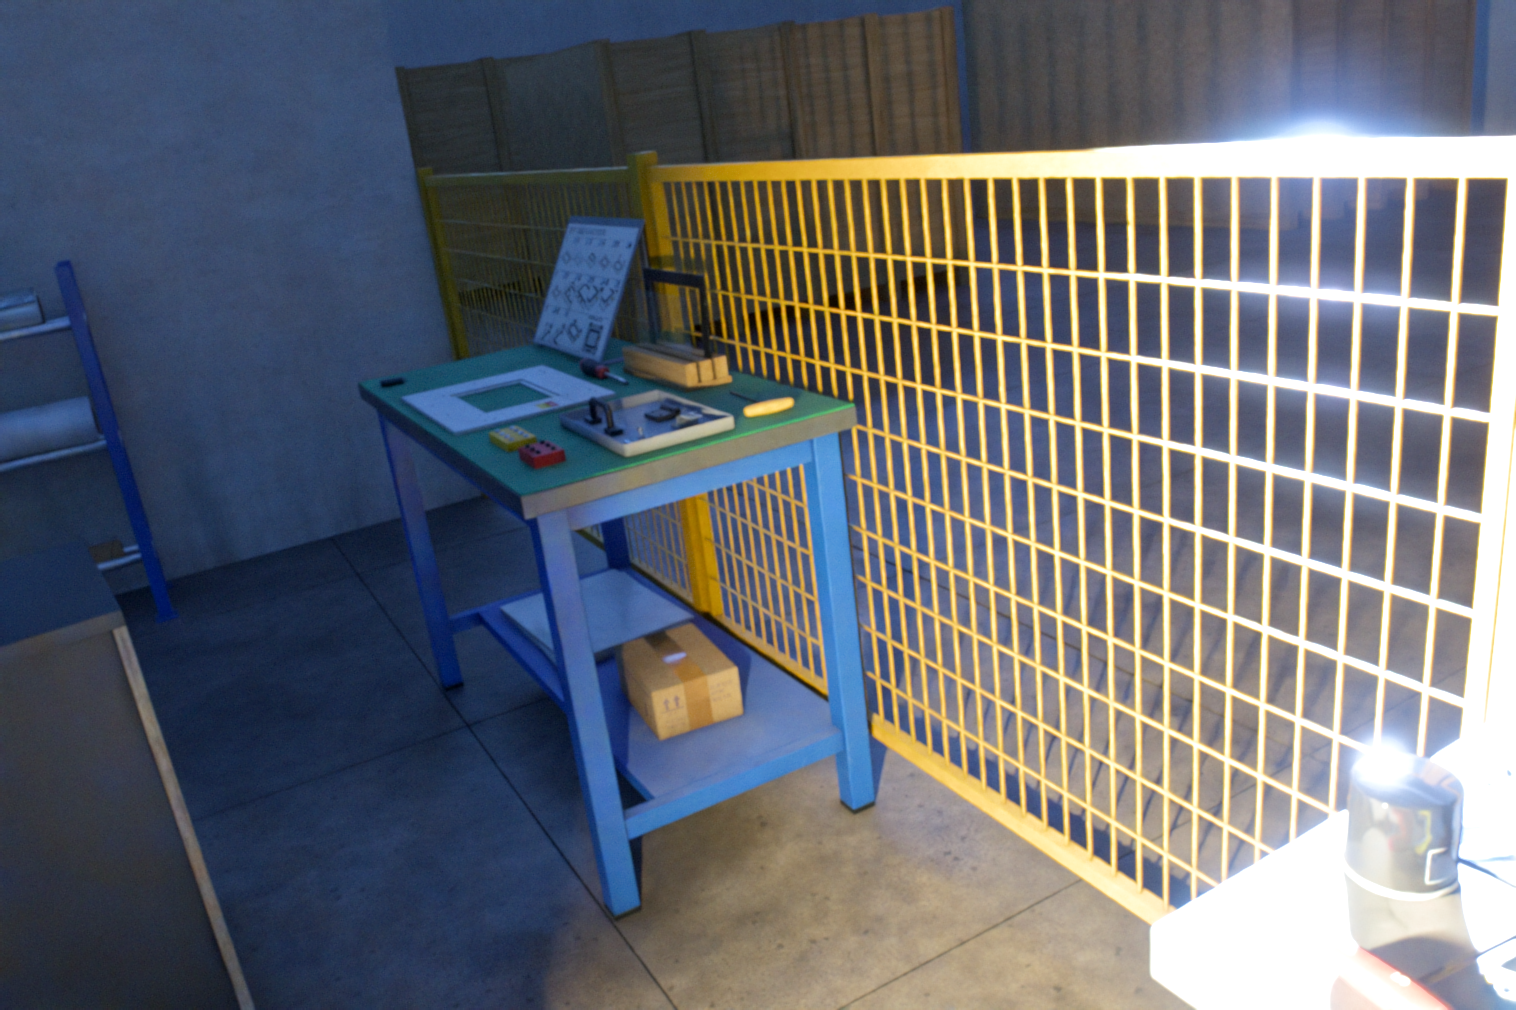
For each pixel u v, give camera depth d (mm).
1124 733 2379
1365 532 3164
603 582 2966
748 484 4238
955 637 1945
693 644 2370
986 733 2448
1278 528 3266
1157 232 8856
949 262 1693
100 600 1663
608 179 2676
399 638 3304
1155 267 7433
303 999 1920
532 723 2735
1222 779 2186
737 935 1947
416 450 4357
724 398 2133
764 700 2330
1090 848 1773
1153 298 6510
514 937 2011
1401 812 684
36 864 1629
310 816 2462
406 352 4256
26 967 1647
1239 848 1991
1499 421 1048
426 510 4427
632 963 1912
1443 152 1027
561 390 2333
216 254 3872
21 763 1593
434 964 1967
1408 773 707
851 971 1833
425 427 2213
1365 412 4144
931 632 2927
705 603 2832
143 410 3873
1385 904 701
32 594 1726
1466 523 3134
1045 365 5360
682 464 1846
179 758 2778
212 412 3980
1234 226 1256
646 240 2550
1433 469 3540
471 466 1946
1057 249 8638
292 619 3541
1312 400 1229
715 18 13869
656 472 1826
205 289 3881
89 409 3534
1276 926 696
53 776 1620
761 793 2341
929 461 4230
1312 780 2144
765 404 1981
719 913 2006
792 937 1925
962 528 3569
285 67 3842
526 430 2091
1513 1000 606
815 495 2032
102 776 1659
